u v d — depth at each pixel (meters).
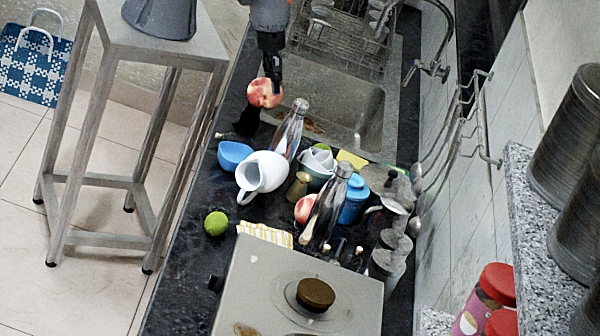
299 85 3.752
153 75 4.733
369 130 3.693
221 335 2.329
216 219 2.740
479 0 3.698
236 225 2.830
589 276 1.359
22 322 3.577
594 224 1.335
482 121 2.743
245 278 2.506
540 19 2.555
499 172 2.425
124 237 3.852
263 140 3.212
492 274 1.671
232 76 3.465
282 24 2.964
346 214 2.961
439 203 2.901
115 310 3.756
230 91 3.385
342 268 2.645
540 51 2.463
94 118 3.511
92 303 3.750
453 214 2.709
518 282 1.352
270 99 3.040
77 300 3.739
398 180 3.065
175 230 2.750
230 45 4.601
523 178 1.548
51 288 3.749
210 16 4.551
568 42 2.268
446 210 2.796
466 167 2.744
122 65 4.734
